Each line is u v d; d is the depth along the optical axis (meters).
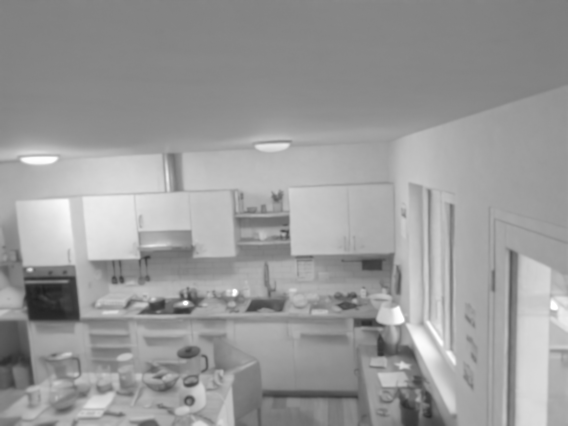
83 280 4.313
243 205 4.433
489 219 1.680
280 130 2.155
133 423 2.364
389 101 1.262
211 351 4.134
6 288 4.774
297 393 4.161
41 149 2.720
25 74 0.702
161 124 1.586
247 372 3.385
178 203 4.230
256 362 3.457
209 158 4.497
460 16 0.518
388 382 2.869
